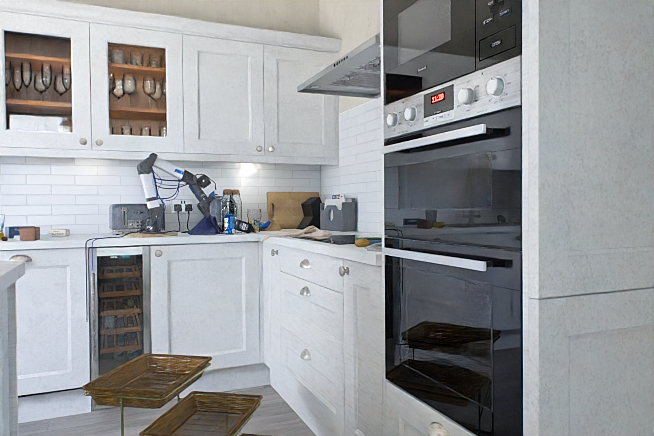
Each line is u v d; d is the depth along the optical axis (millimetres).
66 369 2580
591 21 1115
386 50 1609
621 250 1156
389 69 1594
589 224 1121
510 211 1120
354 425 1872
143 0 3288
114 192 3227
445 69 1329
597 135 1127
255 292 2955
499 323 1157
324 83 2676
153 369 2080
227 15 3504
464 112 1260
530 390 1078
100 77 2880
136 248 2696
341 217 3177
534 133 1056
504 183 1136
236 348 2924
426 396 1433
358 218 3212
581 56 1104
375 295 1705
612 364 1155
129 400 1717
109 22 2892
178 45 3046
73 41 2824
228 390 2951
